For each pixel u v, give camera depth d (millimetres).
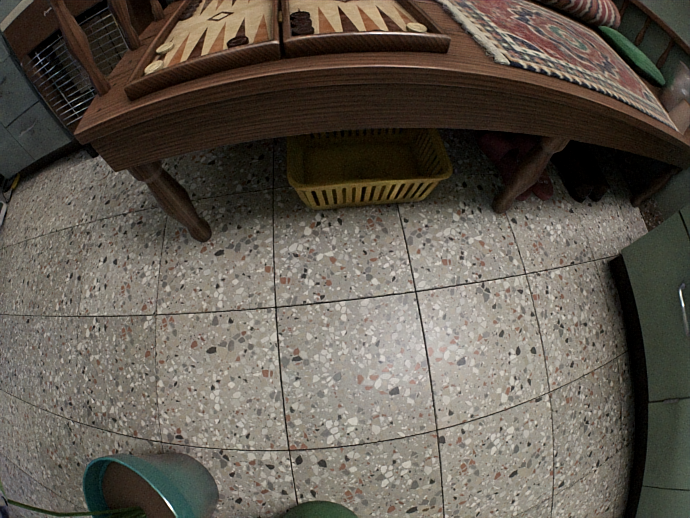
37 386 467
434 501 433
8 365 468
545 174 714
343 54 279
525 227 673
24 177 780
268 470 463
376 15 319
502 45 308
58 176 762
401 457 477
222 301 597
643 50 443
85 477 245
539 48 324
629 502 308
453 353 558
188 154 758
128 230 663
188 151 363
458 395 524
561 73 296
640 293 464
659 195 603
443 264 633
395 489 449
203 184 714
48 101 467
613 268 618
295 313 590
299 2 344
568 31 412
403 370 547
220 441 481
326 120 356
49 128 589
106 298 588
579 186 675
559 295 601
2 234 666
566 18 478
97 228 667
